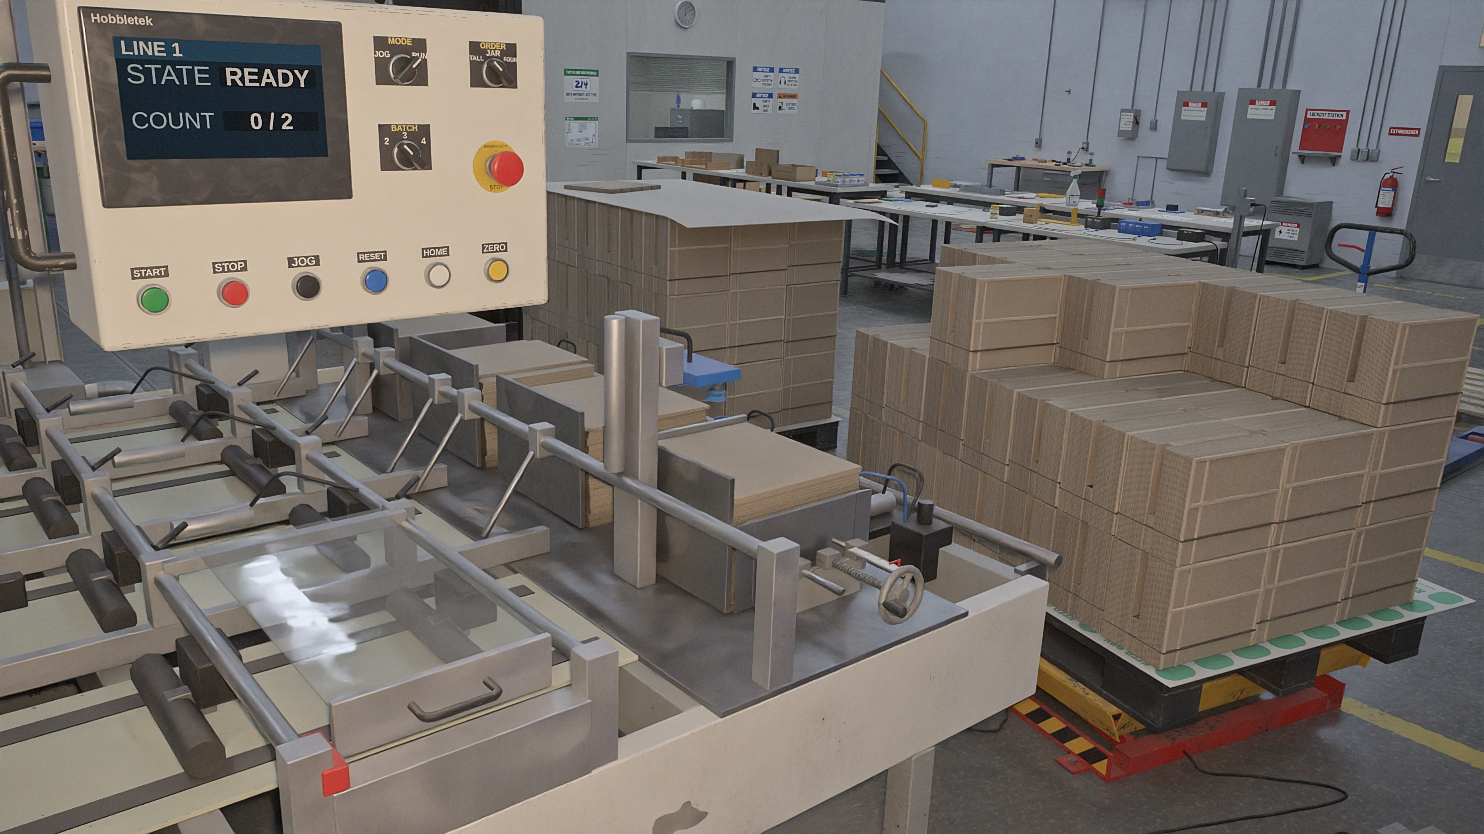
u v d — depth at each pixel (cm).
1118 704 284.9
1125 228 790.8
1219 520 268.4
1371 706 339.4
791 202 538.3
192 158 109.1
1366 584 304.1
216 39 107.9
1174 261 366.3
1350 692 347.0
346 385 297.2
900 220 1514.8
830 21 1446.9
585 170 1270.6
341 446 269.8
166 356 688.1
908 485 361.9
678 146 1343.8
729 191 580.1
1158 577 271.0
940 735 201.1
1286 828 281.2
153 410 285.4
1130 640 281.5
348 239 121.9
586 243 536.4
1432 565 444.8
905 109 1649.0
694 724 161.4
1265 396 313.8
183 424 271.8
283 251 117.8
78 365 661.0
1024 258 362.1
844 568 191.4
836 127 1499.3
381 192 122.9
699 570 194.9
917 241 1316.6
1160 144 1353.1
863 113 1524.5
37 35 108.9
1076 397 305.5
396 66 119.7
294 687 165.3
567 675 171.3
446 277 129.4
